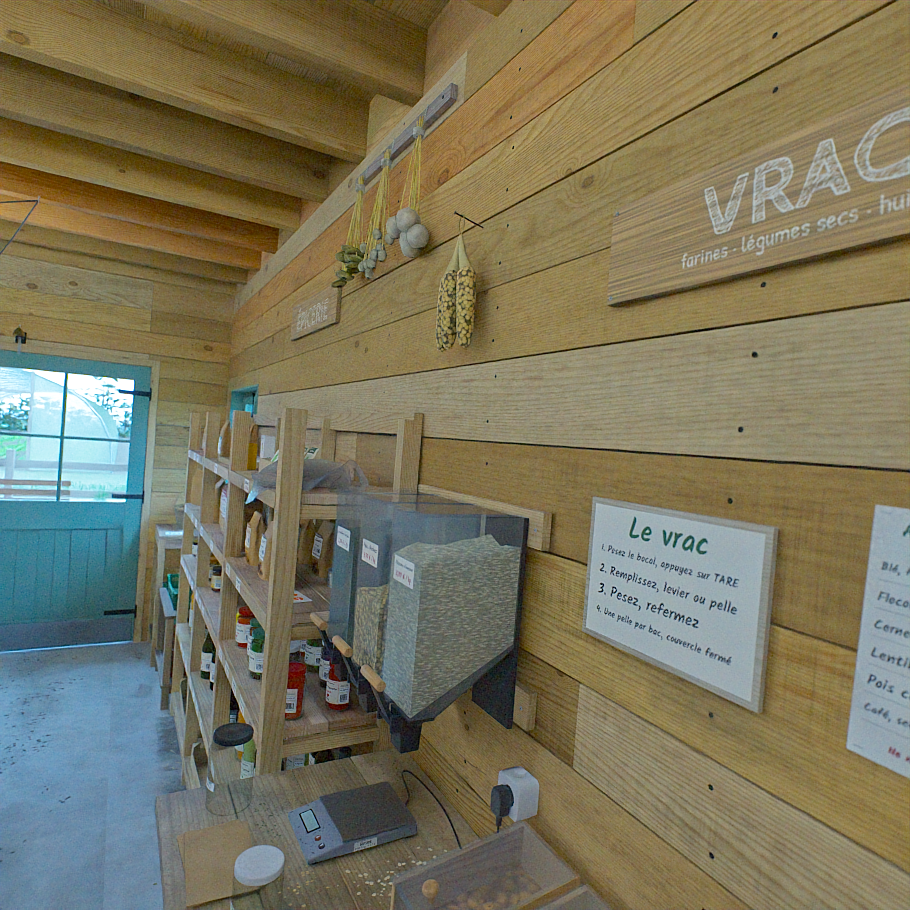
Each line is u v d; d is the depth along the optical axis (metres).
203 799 1.305
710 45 0.864
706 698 0.808
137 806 2.577
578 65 1.127
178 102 1.889
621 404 0.978
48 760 2.864
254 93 1.966
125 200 3.014
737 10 0.827
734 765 0.766
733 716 0.772
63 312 4.121
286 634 1.458
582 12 1.126
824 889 0.662
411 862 1.162
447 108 1.589
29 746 2.970
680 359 0.879
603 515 0.978
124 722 3.276
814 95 0.727
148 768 2.863
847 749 0.652
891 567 0.621
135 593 4.430
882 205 0.635
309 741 1.511
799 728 0.698
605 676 0.973
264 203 2.896
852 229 0.660
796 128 0.745
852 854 0.640
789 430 0.730
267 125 1.992
